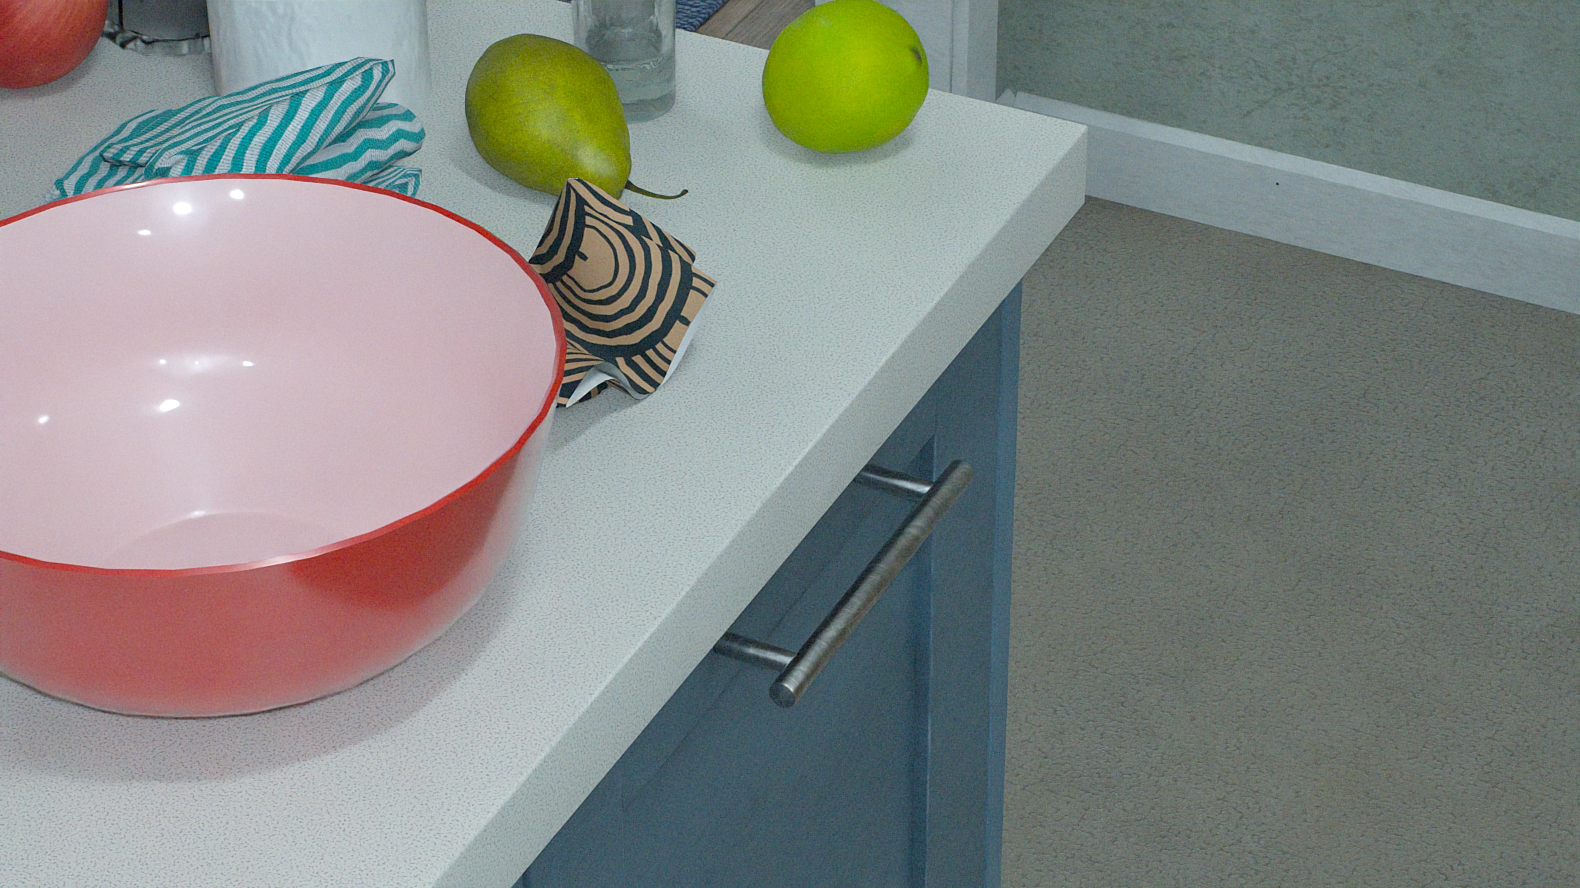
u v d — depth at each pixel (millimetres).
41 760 1284
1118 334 3171
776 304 1519
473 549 1251
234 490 1395
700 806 1525
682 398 1464
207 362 1408
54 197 1523
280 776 1276
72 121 1645
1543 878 2600
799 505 1441
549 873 1384
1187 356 3142
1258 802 2669
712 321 1509
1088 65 3298
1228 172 3276
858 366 1481
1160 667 2797
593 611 1351
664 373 1465
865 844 1721
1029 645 2820
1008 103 3340
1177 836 2639
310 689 1245
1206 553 2914
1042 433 3050
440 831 1252
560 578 1368
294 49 1600
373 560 1210
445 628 1272
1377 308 3202
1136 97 3292
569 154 1558
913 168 1607
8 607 1214
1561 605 2856
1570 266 3169
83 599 1198
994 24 3237
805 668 1453
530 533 1391
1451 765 2701
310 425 1402
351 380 1403
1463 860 2616
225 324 1407
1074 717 2749
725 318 1511
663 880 1509
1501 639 2822
